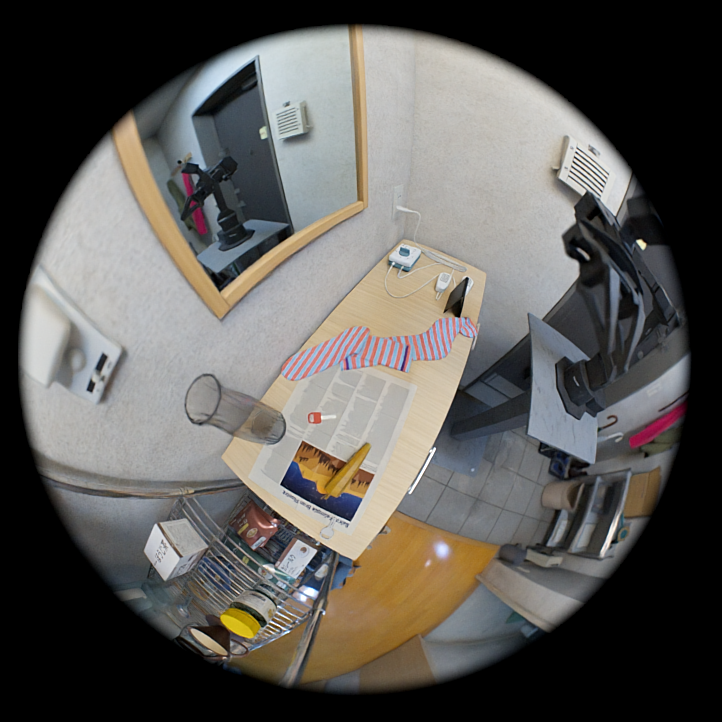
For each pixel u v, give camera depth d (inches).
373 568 30.49
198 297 7.24
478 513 35.24
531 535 26.09
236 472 12.47
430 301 19.75
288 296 13.43
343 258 16.93
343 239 15.23
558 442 11.12
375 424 14.26
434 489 40.57
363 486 12.14
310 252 12.82
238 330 10.76
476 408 49.24
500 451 42.88
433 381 15.62
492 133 6.51
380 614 20.47
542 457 38.95
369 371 16.29
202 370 9.32
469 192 15.27
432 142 11.68
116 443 4.07
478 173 12.34
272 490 11.95
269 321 12.97
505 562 22.20
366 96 4.71
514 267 19.38
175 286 5.80
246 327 11.27
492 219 16.36
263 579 5.66
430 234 24.06
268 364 15.16
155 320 5.50
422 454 12.99
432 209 20.42
